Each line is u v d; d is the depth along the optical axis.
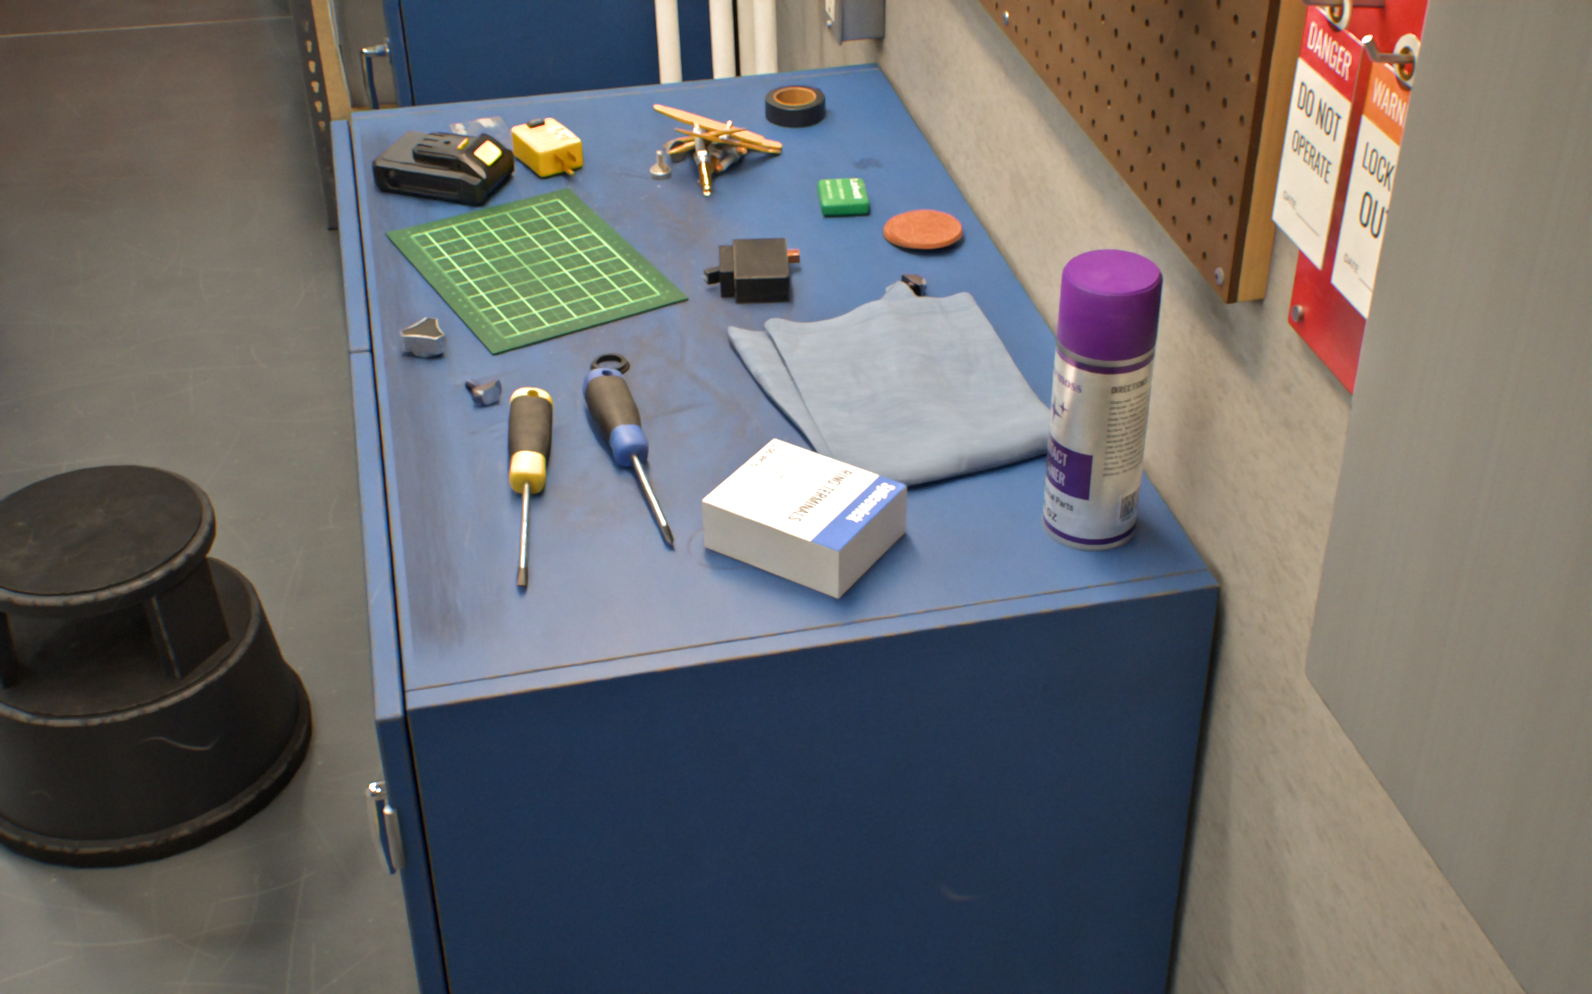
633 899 1.351
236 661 2.380
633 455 1.419
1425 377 0.779
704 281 1.662
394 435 1.468
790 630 1.275
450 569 1.331
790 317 1.611
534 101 1.967
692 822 1.324
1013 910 1.447
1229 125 1.163
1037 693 1.330
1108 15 1.332
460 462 1.438
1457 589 0.777
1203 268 1.227
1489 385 0.734
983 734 1.340
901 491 1.335
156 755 2.333
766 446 1.381
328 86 3.776
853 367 1.524
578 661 1.250
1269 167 1.153
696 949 1.393
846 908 1.405
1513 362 0.716
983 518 1.377
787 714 1.289
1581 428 0.681
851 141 1.889
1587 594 0.691
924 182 1.815
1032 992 1.504
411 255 1.696
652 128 1.915
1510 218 0.706
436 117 1.936
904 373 1.508
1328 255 1.096
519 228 1.737
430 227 1.739
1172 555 1.340
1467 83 0.723
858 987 1.455
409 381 1.531
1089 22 1.369
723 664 1.253
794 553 1.303
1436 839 0.824
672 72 2.387
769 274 1.620
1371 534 0.841
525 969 1.364
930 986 1.473
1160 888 1.471
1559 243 0.679
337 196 1.808
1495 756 0.767
